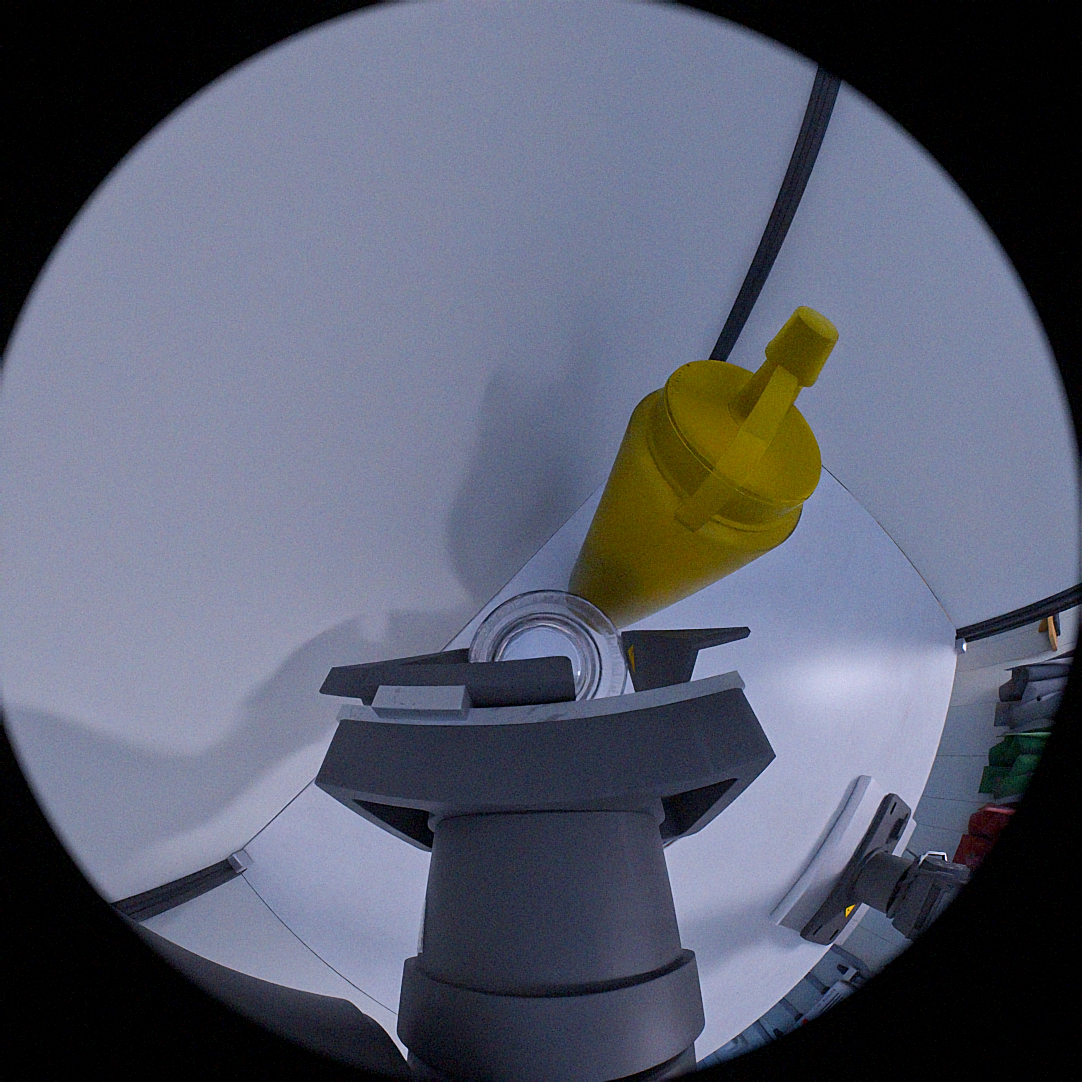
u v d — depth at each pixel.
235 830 0.124
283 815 0.180
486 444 0.113
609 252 0.082
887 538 0.284
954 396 0.125
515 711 0.066
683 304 0.160
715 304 0.212
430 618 0.182
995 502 0.119
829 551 0.278
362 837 0.181
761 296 0.243
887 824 0.123
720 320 0.262
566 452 0.180
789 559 0.276
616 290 0.102
